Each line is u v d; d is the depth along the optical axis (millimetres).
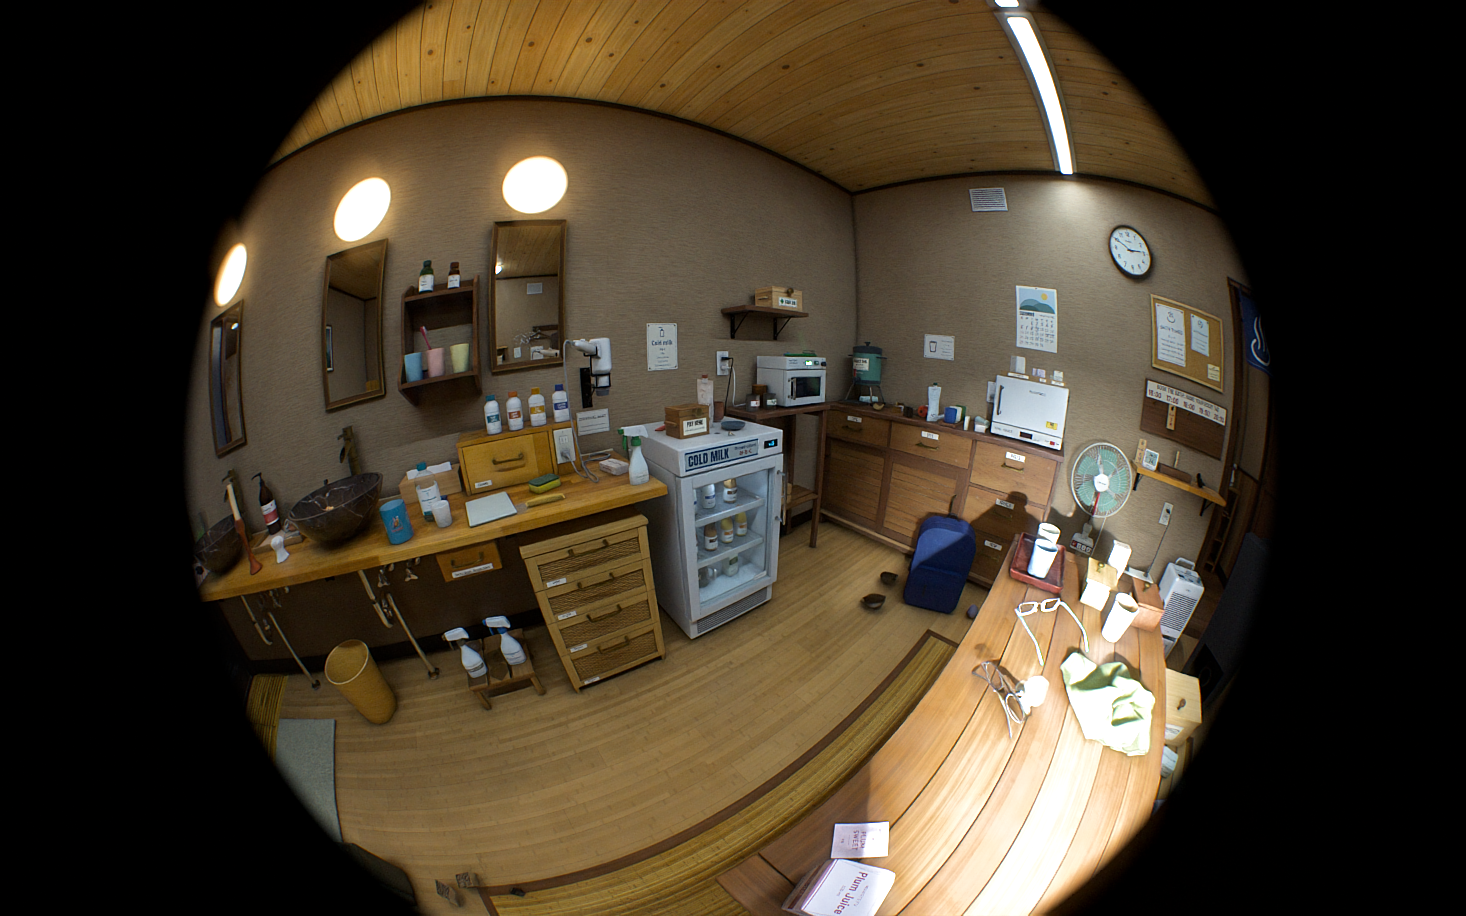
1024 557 634
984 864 96
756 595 1547
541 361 1190
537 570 879
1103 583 396
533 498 970
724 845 538
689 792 717
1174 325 552
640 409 1522
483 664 900
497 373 1105
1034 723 253
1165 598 563
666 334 1504
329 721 367
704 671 1225
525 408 1209
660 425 1462
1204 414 468
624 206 1206
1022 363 1332
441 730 693
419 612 1014
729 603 1412
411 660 946
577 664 1022
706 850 520
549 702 986
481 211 858
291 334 438
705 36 576
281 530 470
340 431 708
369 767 344
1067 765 159
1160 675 158
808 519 2468
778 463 1384
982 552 1483
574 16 336
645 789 712
